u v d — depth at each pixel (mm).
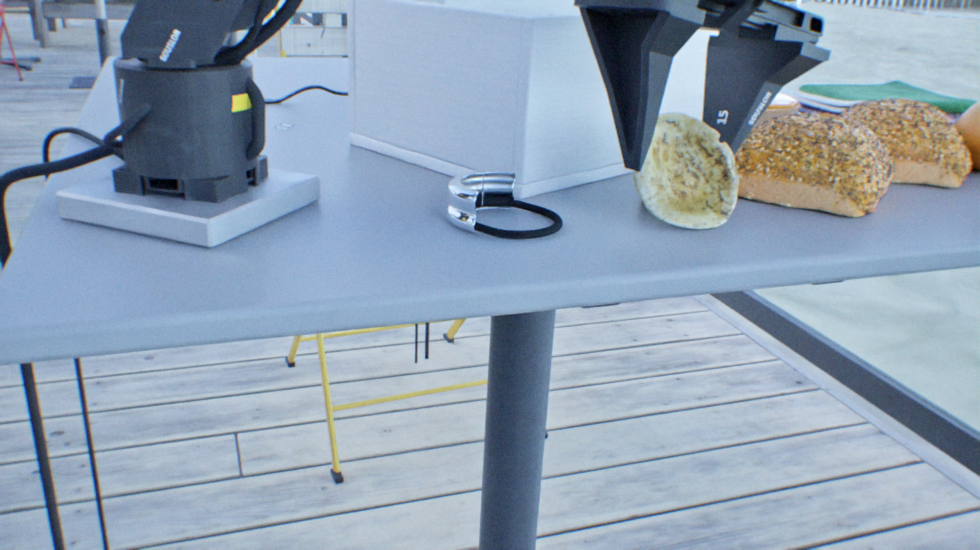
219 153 377
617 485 1469
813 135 464
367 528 1329
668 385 1820
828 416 1730
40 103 4324
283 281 331
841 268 395
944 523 1414
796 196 461
